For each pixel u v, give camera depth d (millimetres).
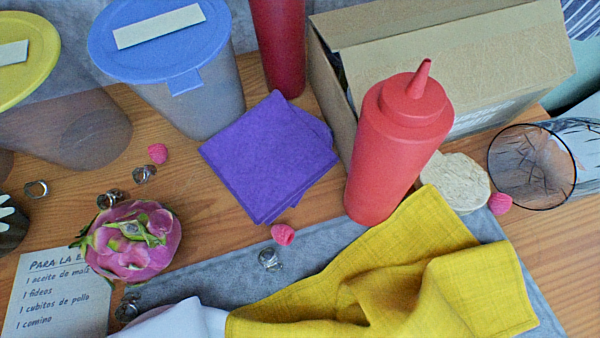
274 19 240
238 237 282
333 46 239
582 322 248
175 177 310
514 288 247
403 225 274
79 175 312
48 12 269
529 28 241
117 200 299
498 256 245
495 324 242
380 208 230
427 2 277
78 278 264
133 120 343
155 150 303
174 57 216
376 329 200
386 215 254
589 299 256
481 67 235
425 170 287
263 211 287
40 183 294
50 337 244
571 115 1098
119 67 209
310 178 300
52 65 213
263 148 314
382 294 232
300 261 267
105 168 315
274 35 256
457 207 268
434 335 210
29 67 212
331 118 304
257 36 272
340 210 293
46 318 250
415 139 143
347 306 245
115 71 208
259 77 370
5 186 307
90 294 259
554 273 265
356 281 235
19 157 322
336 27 260
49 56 214
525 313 246
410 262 265
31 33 228
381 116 152
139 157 321
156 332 197
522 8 240
